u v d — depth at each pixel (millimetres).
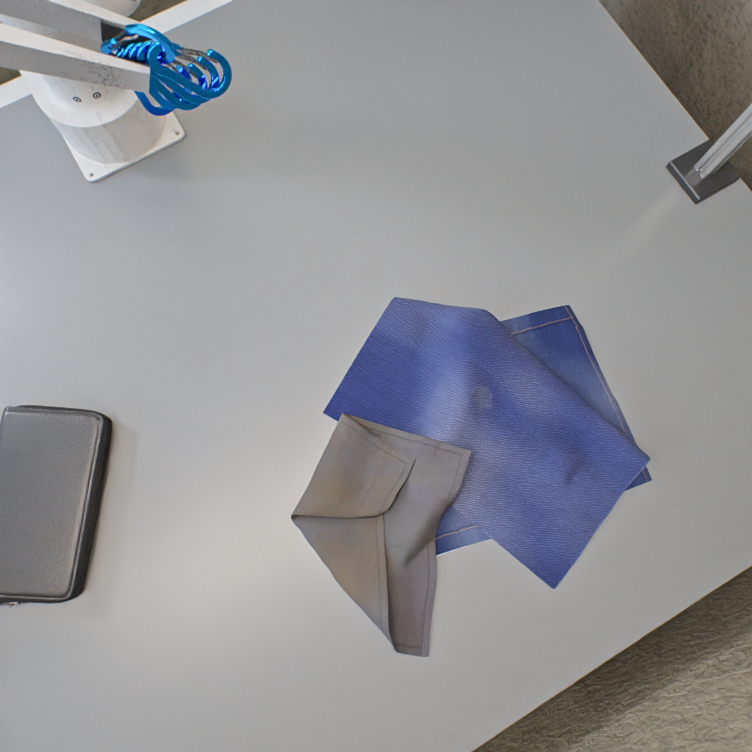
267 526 628
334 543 617
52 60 383
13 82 753
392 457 632
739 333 678
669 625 757
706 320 682
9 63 384
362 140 733
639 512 633
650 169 725
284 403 658
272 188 718
